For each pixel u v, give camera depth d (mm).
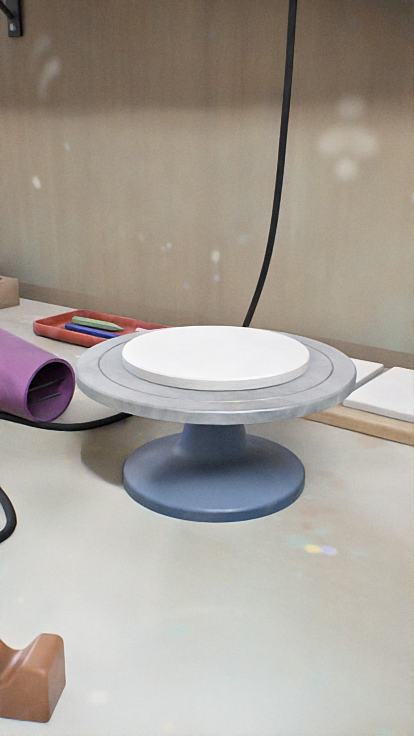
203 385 407
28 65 901
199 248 819
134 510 445
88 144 876
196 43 756
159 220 842
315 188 718
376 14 644
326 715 291
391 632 340
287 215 743
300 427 575
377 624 345
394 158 666
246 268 789
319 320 752
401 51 639
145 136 824
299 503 457
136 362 433
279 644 331
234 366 428
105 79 837
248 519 435
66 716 289
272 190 746
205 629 340
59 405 589
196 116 778
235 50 732
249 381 409
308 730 284
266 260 611
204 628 340
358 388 630
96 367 448
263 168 746
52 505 450
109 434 557
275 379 417
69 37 852
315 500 461
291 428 573
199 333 498
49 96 893
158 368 422
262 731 283
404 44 636
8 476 488
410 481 488
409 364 707
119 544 408
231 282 805
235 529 426
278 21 698
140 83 809
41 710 282
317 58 685
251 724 286
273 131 729
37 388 570
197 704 296
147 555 398
